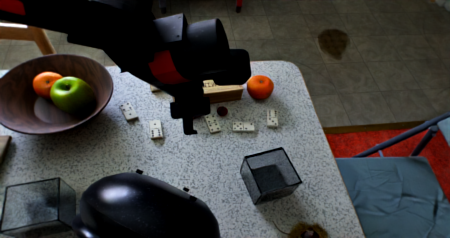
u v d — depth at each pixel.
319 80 1.765
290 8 2.128
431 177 0.943
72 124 0.590
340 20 2.094
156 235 0.349
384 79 1.809
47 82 0.628
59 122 0.630
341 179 0.620
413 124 1.634
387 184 0.918
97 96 0.653
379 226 0.844
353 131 1.577
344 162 0.948
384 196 0.896
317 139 0.670
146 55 0.304
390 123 1.625
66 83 0.603
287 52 1.878
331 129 1.574
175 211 0.374
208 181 0.595
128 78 0.726
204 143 0.642
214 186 0.590
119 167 0.597
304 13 2.108
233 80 0.393
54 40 1.777
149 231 0.349
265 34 1.956
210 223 0.409
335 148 1.515
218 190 0.586
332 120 1.609
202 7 2.059
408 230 0.845
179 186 0.585
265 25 2.006
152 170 0.599
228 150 0.637
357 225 0.570
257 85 0.686
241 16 2.038
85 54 1.735
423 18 2.179
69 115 0.642
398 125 1.622
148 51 0.308
